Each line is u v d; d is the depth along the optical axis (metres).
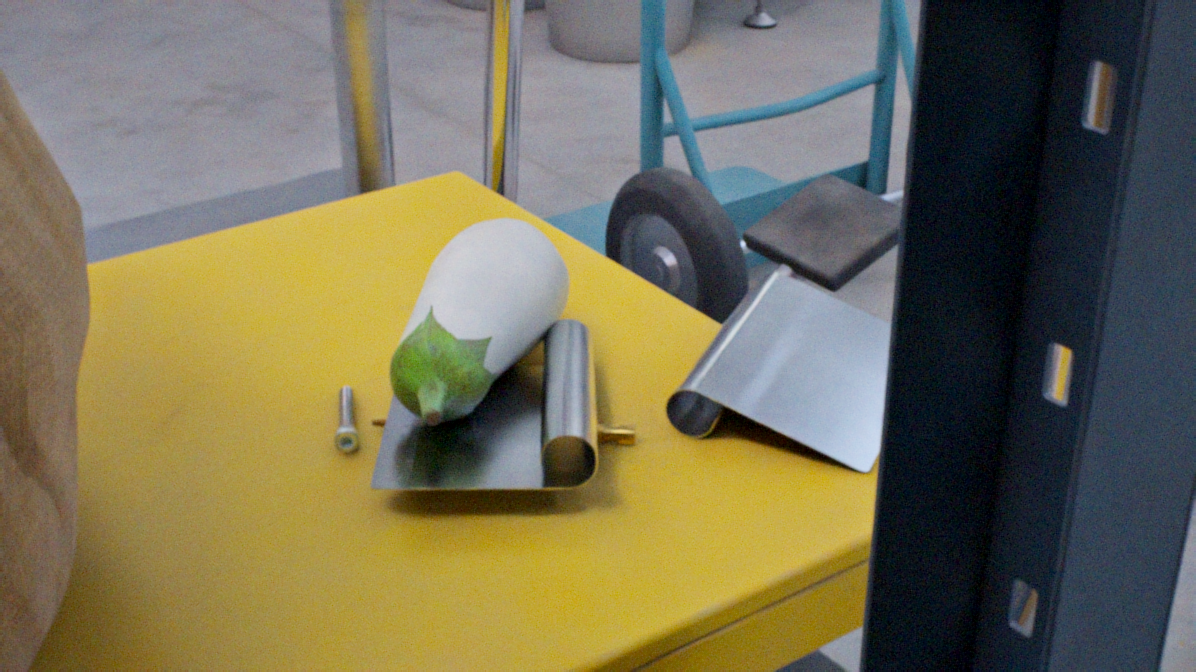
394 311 0.943
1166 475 0.495
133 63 2.457
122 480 0.781
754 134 2.166
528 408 0.824
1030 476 0.567
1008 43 0.490
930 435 0.546
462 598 0.695
